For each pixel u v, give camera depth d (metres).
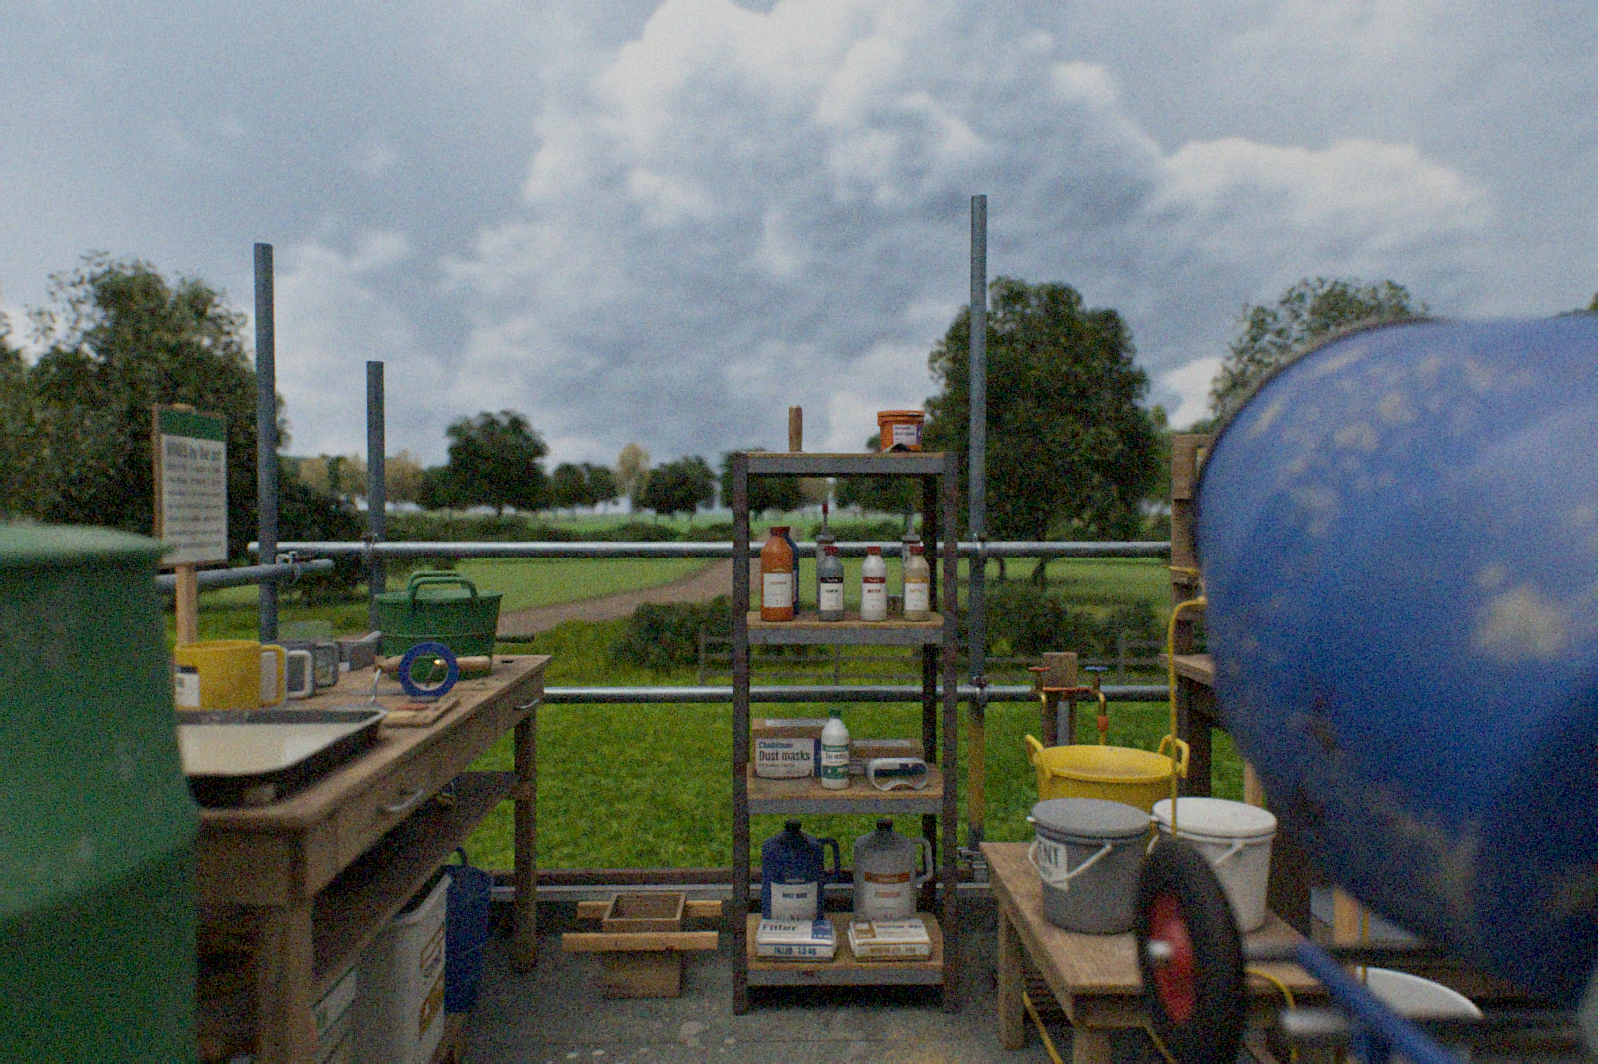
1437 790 0.758
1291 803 0.893
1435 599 0.759
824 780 2.733
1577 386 0.773
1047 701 3.043
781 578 2.718
